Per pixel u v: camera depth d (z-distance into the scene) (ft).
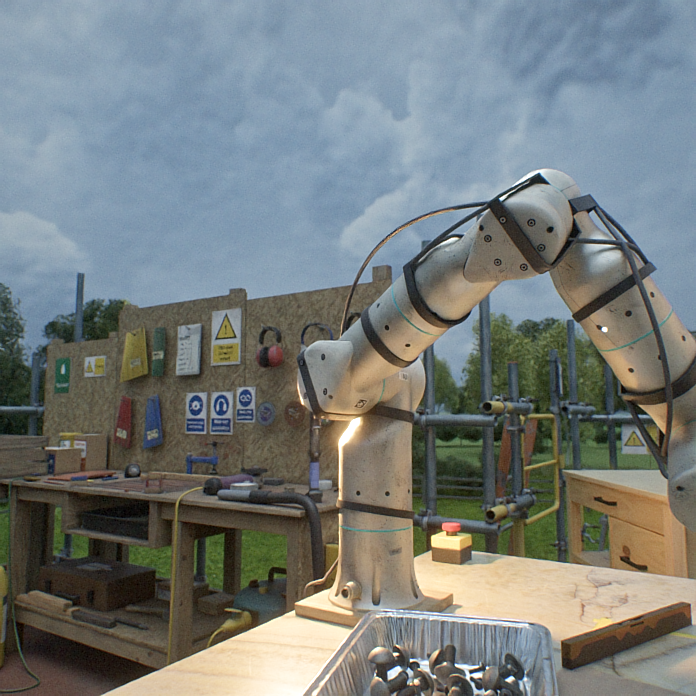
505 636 2.530
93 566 9.659
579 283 2.489
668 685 2.359
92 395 11.804
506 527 10.733
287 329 9.271
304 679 2.416
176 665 2.553
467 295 2.584
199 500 7.202
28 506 9.626
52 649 9.437
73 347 12.301
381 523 3.152
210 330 10.185
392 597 3.090
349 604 3.103
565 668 2.510
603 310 2.484
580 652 2.532
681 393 2.487
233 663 2.573
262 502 6.847
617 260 2.436
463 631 2.583
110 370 11.568
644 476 7.218
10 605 9.296
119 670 8.667
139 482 9.208
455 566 4.223
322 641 2.823
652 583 3.790
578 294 2.513
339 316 8.762
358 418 3.394
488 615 3.187
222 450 9.778
